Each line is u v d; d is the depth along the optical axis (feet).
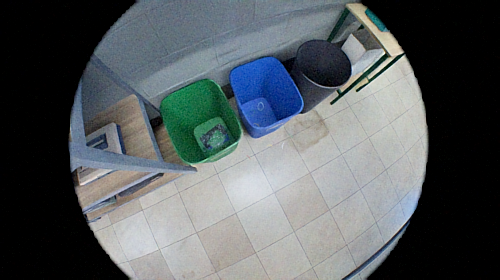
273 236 3.372
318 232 3.409
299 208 3.513
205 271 3.166
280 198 3.547
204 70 2.635
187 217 3.399
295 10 2.244
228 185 3.572
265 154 3.744
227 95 3.792
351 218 3.487
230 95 3.861
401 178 3.715
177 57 2.112
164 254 3.204
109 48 1.450
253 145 3.780
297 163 3.723
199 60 2.371
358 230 3.428
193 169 3.374
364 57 2.829
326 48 2.899
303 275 3.198
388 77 4.362
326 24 2.875
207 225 3.380
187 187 3.534
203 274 3.149
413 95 4.293
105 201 2.673
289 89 2.878
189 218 3.396
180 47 1.985
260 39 2.552
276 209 3.496
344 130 3.933
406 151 3.877
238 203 3.499
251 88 3.524
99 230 3.209
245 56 2.797
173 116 2.867
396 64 4.513
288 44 3.017
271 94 3.667
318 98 3.002
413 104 4.217
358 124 3.983
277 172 3.666
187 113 3.194
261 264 3.237
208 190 3.536
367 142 3.888
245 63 2.744
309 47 2.916
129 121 2.126
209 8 1.664
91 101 1.918
